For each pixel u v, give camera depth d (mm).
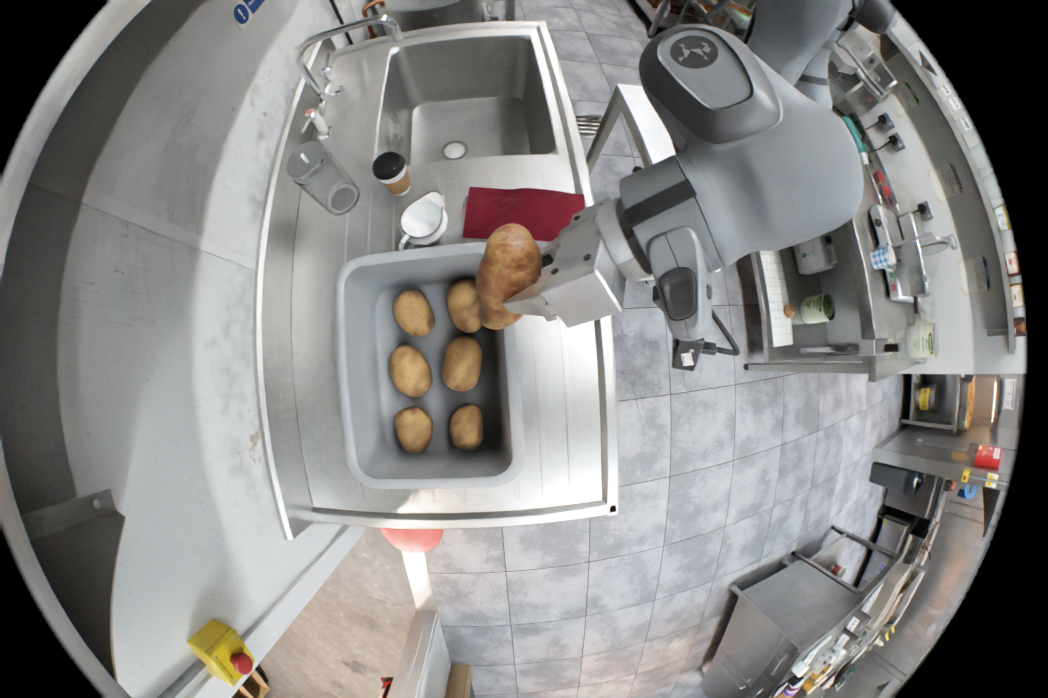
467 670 1396
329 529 685
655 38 129
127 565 134
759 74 95
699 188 150
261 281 517
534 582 1473
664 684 1429
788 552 1464
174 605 178
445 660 1355
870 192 628
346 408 497
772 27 104
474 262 540
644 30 1584
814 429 1492
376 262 504
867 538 1448
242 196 447
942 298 399
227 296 437
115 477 169
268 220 522
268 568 420
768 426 1495
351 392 509
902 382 1498
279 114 501
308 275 624
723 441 1494
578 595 1469
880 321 610
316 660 1440
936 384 996
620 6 1596
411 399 614
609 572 1473
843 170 87
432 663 1140
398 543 1198
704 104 122
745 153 125
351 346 522
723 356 1507
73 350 128
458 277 606
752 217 140
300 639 1447
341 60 645
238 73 319
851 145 76
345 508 610
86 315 149
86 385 147
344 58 645
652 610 1463
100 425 163
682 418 1498
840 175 90
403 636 1457
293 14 384
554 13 1585
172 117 215
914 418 1287
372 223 627
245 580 348
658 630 1455
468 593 1470
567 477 612
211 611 240
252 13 254
